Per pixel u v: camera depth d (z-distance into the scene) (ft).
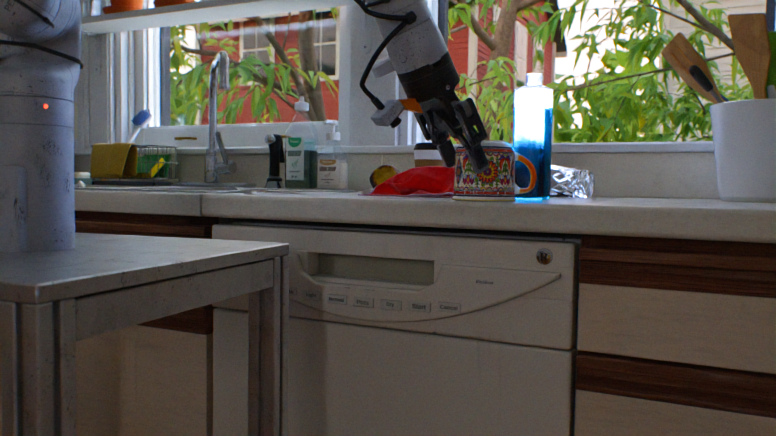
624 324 2.810
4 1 2.393
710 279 2.688
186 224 3.910
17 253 2.444
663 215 2.664
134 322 2.105
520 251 2.992
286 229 3.547
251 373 2.977
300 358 3.552
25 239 2.486
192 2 5.895
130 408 4.102
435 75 2.925
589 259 2.846
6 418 1.803
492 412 3.095
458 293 3.092
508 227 2.947
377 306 3.280
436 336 3.209
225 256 2.554
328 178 5.323
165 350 3.955
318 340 3.498
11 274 1.918
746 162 3.709
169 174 6.197
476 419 3.131
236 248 2.746
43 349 1.772
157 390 3.997
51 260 2.255
